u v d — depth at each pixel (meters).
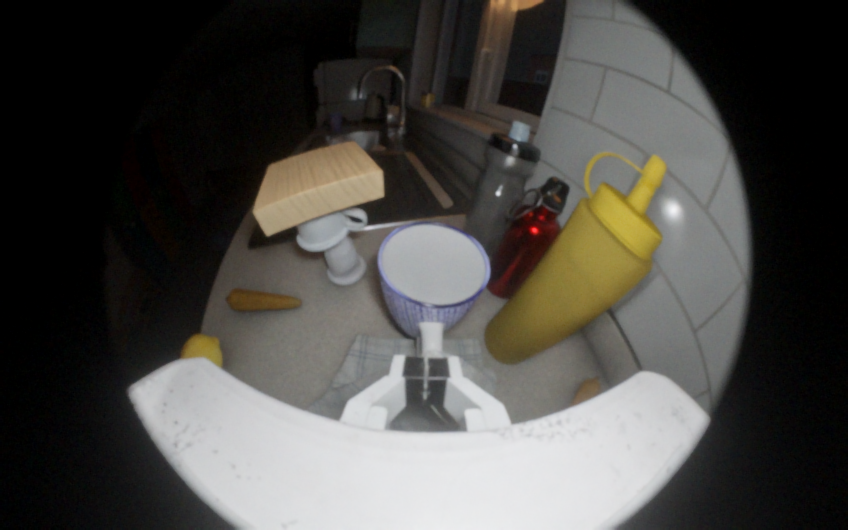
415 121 0.848
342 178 0.110
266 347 0.167
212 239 1.333
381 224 0.337
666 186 0.087
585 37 0.077
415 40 0.598
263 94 1.930
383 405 0.054
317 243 0.158
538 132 0.261
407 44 0.625
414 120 0.859
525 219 0.184
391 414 0.059
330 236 0.161
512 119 0.453
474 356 0.201
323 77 0.893
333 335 0.198
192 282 0.935
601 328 0.195
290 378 0.152
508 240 0.211
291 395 0.140
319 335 0.194
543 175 0.276
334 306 0.223
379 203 0.397
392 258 0.170
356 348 0.183
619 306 0.174
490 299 0.260
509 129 0.461
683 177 0.059
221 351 0.139
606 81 0.101
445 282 0.209
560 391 0.169
